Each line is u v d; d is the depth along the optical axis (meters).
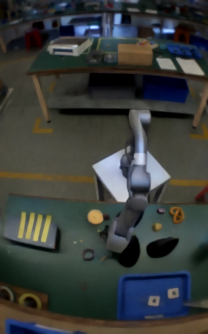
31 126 2.347
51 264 0.849
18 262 0.848
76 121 2.346
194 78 1.677
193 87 2.689
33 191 1.892
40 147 2.168
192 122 2.298
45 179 1.957
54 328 0.253
